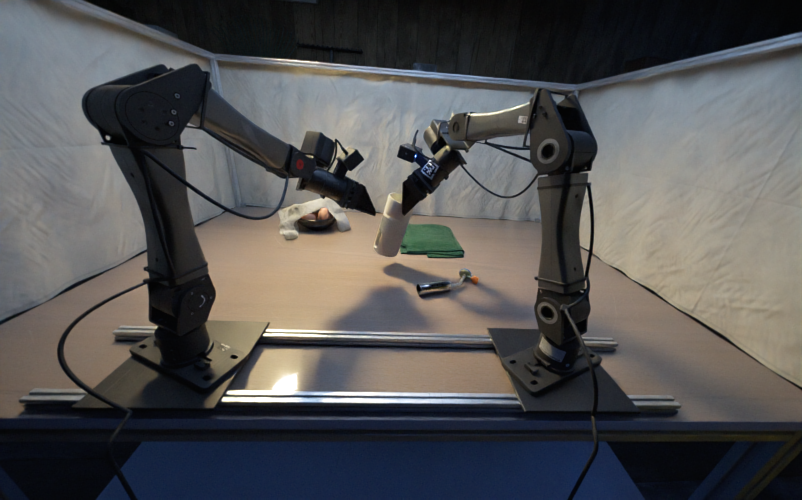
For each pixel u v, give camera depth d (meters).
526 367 0.480
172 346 0.422
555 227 0.440
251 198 1.368
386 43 1.602
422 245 0.995
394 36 1.591
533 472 0.857
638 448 1.176
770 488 1.069
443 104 1.227
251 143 0.465
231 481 0.784
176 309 0.407
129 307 0.614
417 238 1.036
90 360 0.480
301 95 1.194
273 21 1.475
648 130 0.872
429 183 0.710
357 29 1.567
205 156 1.115
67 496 0.908
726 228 0.663
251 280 0.748
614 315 0.711
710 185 0.700
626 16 1.625
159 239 0.385
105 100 0.308
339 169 0.671
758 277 0.606
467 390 0.475
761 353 0.587
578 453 0.918
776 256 0.579
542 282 0.475
